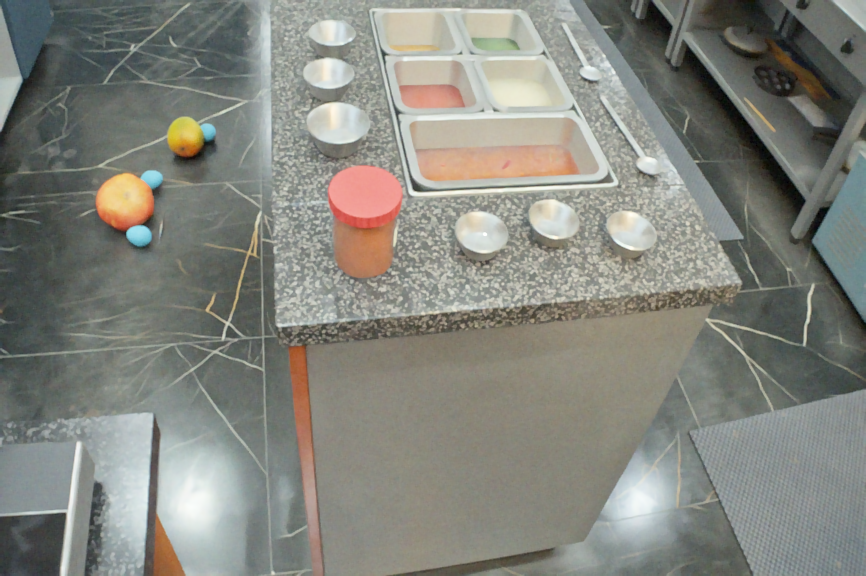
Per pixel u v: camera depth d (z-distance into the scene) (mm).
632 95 2988
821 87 2869
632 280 937
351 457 1080
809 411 1941
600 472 1297
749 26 2937
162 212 2226
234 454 1691
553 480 1277
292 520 1595
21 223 2128
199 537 1539
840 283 2263
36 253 2051
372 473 1127
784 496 1746
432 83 1282
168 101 2635
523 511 1347
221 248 2147
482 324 898
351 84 1182
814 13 2190
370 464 1105
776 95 2759
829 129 2365
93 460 682
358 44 1274
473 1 1440
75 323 1895
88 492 626
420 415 1034
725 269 971
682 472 1780
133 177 2150
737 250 2391
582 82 1266
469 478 1204
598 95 1242
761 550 1638
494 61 1277
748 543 1649
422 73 1264
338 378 934
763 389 1989
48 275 1999
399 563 1409
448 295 885
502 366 989
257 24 3087
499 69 1290
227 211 2259
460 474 1187
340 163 1037
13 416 1675
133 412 1732
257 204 2295
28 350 1814
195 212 2241
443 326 885
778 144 2514
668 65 3226
